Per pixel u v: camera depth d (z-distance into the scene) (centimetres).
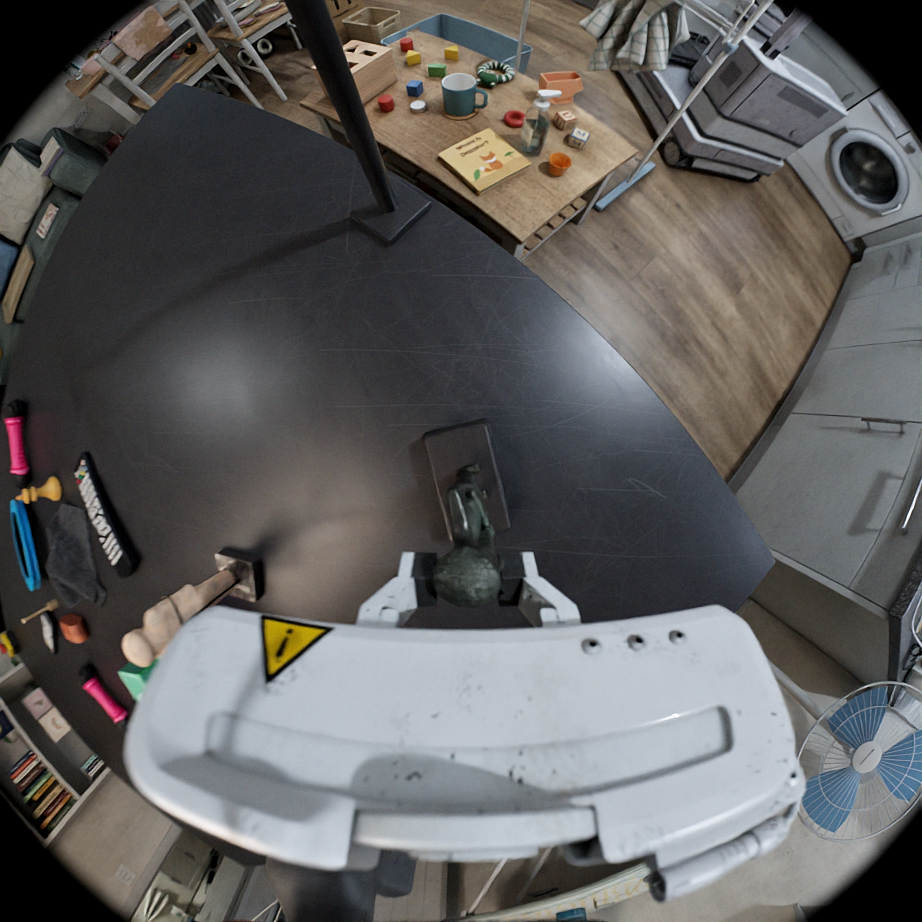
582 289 105.0
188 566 35.0
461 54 53.8
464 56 54.0
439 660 9.0
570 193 62.2
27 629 40.7
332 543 34.2
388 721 7.3
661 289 104.3
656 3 23.2
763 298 103.0
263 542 34.3
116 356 30.9
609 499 33.5
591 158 60.3
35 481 33.7
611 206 99.6
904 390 47.3
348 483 33.3
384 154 70.4
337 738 6.8
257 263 29.8
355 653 9.0
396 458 32.9
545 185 62.0
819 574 53.5
